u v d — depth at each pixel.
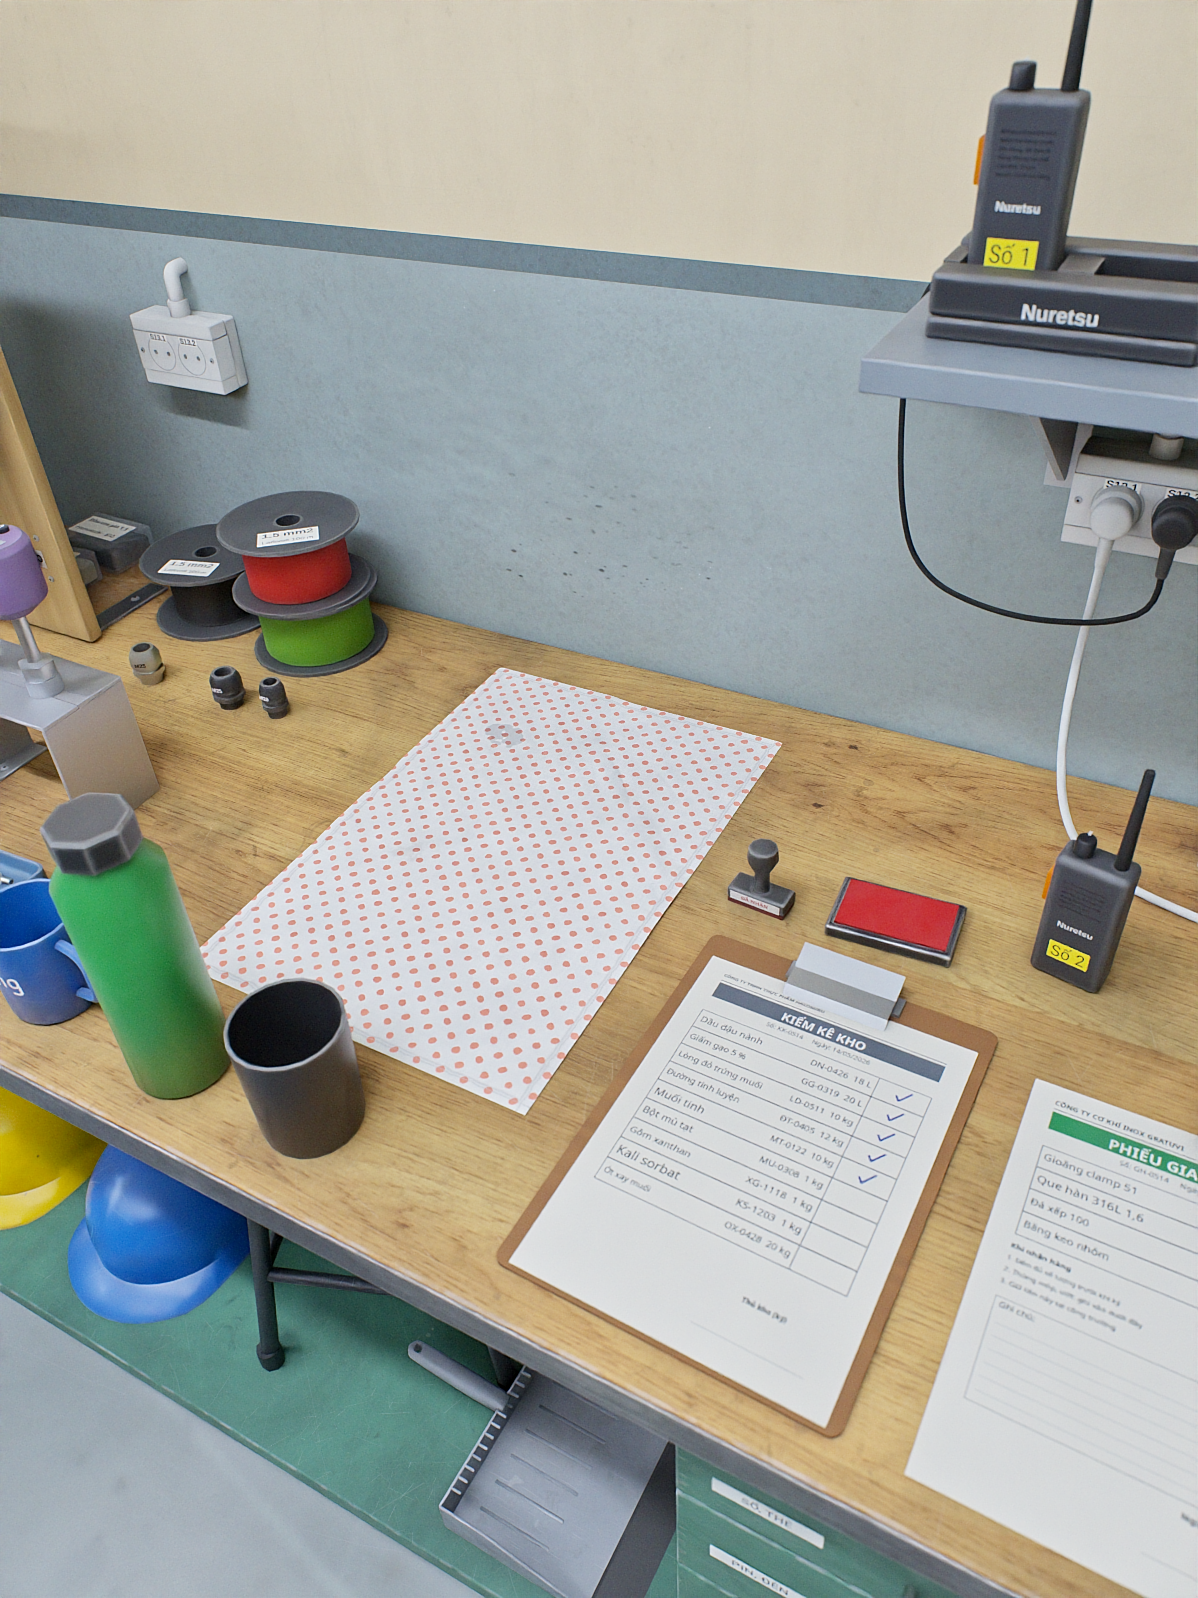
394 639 1.360
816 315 0.990
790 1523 0.751
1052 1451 0.655
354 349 1.240
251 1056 0.826
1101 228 0.857
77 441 1.541
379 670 1.310
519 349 1.145
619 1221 0.772
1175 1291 0.721
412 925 0.994
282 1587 1.388
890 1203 0.773
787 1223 0.765
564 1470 1.299
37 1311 1.488
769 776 1.131
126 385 1.437
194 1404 1.378
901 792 1.103
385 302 1.188
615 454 1.161
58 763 1.044
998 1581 0.610
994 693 1.112
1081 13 0.659
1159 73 0.790
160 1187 1.451
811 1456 0.659
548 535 1.258
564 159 1.018
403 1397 1.372
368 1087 0.870
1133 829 0.818
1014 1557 0.616
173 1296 1.471
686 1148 0.813
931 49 0.844
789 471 1.083
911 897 0.976
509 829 1.084
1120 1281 0.728
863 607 1.126
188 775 1.177
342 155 1.118
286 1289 1.482
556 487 1.218
